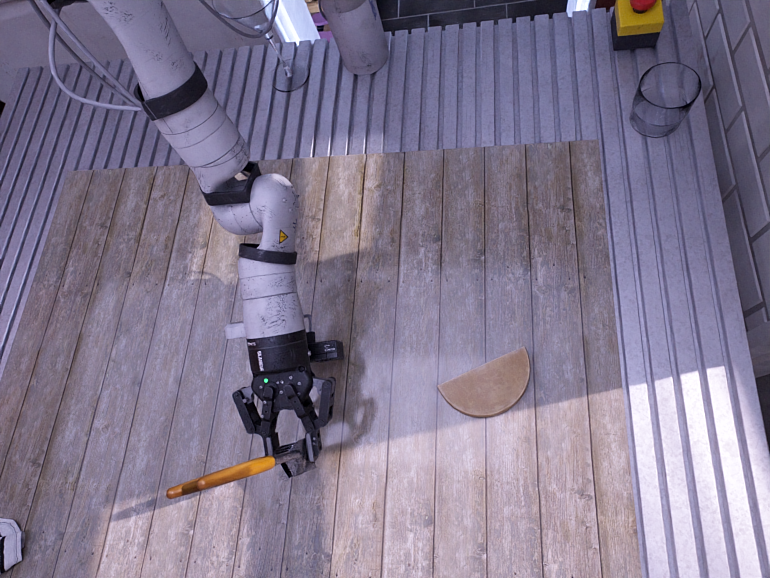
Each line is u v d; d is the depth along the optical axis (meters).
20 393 0.846
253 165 0.624
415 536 0.666
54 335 0.874
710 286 0.710
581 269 0.750
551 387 0.700
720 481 0.635
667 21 0.873
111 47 1.427
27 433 0.818
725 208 0.941
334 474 0.711
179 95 0.489
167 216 0.919
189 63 0.494
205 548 0.708
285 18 1.547
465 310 0.759
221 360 0.802
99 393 0.820
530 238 0.781
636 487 0.652
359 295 0.799
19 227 0.973
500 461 0.679
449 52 0.935
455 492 0.676
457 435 0.700
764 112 0.801
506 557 0.639
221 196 0.586
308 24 1.749
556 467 0.664
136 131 1.006
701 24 1.028
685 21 0.867
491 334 0.740
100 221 0.942
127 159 0.985
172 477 0.751
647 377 0.695
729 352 0.678
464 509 0.667
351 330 0.781
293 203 0.625
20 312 0.904
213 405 0.778
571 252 0.761
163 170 0.958
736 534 0.607
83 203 0.964
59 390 0.835
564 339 0.719
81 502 0.763
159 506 0.740
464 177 0.838
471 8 2.132
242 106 0.980
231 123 0.555
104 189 0.967
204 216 0.905
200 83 0.505
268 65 1.005
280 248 0.613
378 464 0.705
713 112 0.978
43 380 0.847
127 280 0.886
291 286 0.626
